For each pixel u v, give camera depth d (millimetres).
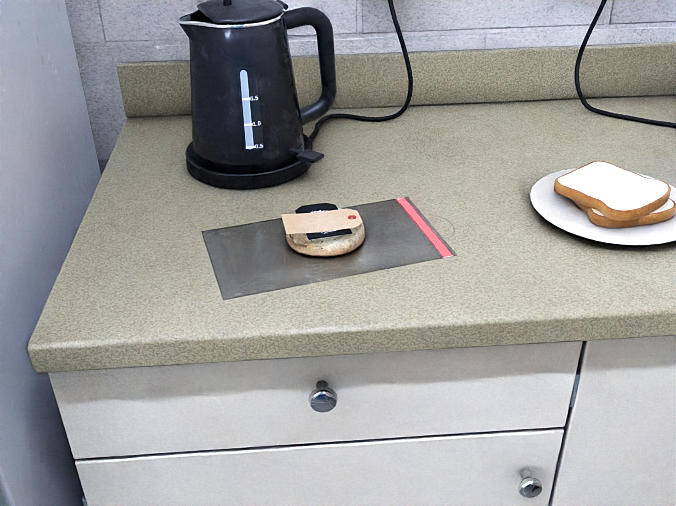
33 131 930
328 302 774
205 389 801
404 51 1118
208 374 790
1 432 786
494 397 840
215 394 806
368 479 898
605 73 1231
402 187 991
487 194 971
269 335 735
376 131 1152
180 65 1171
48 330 741
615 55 1216
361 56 1186
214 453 856
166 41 1169
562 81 1233
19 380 842
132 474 863
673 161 1047
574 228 870
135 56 1178
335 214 871
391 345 753
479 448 883
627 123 1164
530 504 946
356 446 866
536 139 1117
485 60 1204
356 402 828
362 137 1133
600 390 846
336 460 876
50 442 934
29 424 866
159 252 862
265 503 908
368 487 906
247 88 937
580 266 825
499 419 859
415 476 902
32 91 934
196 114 983
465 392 832
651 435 893
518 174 1019
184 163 1064
